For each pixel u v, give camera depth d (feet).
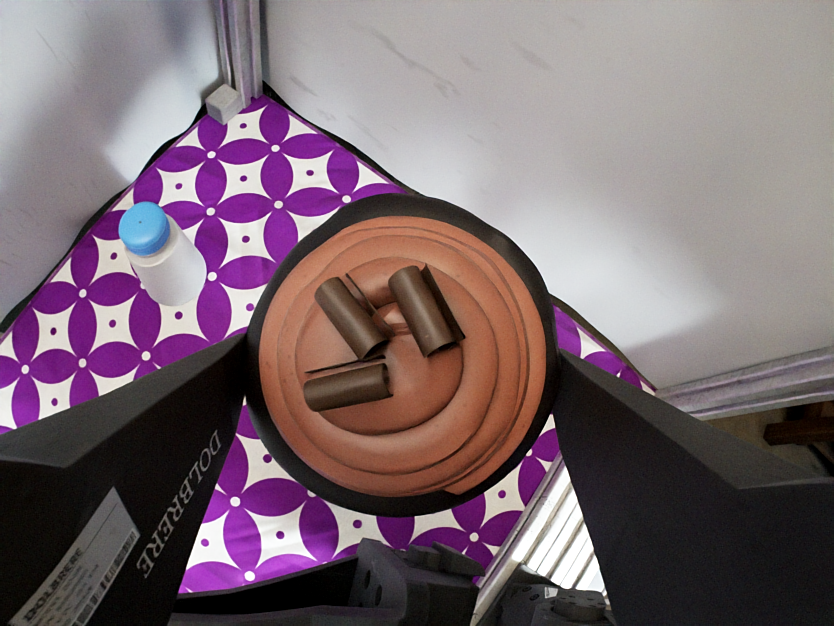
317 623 0.302
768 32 0.556
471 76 1.043
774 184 0.755
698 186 0.887
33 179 0.976
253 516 1.212
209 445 0.259
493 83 1.033
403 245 0.252
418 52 1.055
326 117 1.502
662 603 0.186
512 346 0.254
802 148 0.662
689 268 1.095
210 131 1.476
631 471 0.226
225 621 0.300
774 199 0.778
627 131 0.886
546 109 1.001
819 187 0.688
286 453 0.298
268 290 0.317
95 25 0.852
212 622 0.296
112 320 1.255
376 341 0.218
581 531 1.295
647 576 0.202
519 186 1.254
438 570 0.375
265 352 0.266
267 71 1.503
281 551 1.203
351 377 0.220
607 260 1.280
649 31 0.677
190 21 1.126
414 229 0.275
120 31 0.925
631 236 1.143
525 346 0.273
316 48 1.224
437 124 1.247
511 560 1.232
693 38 0.631
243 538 1.189
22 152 0.898
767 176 0.754
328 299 0.225
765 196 0.790
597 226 1.184
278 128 1.531
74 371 1.189
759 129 0.687
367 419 0.228
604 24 0.736
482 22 0.889
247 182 1.457
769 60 0.585
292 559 1.203
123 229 0.982
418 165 1.449
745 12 0.551
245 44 1.247
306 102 1.477
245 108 1.526
